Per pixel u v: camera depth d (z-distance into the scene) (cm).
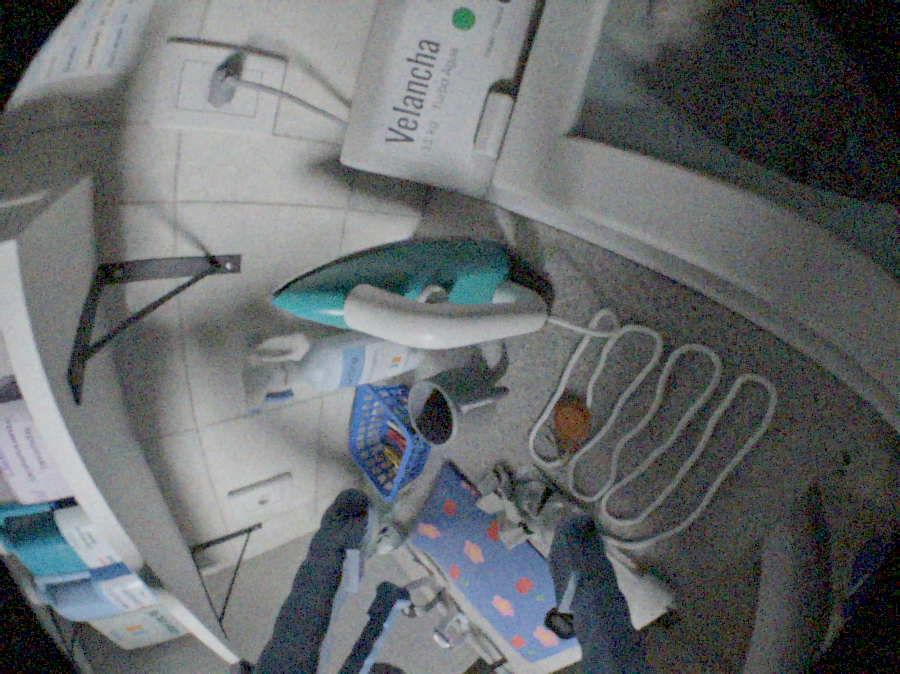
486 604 49.3
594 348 32.7
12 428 12.2
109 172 20.0
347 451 65.0
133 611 28.5
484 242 37.0
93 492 12.7
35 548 14.2
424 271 28.6
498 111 25.6
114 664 24.5
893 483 37.6
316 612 8.3
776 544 37.2
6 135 8.7
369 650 23.7
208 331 34.8
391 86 25.8
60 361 11.5
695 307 25.2
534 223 35.4
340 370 41.4
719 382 24.3
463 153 29.6
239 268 33.8
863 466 50.7
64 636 16.7
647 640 95.3
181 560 33.0
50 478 15.3
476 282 33.0
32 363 8.5
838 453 56.5
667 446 27.7
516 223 37.0
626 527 31.7
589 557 12.3
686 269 21.5
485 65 25.7
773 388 20.5
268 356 42.4
